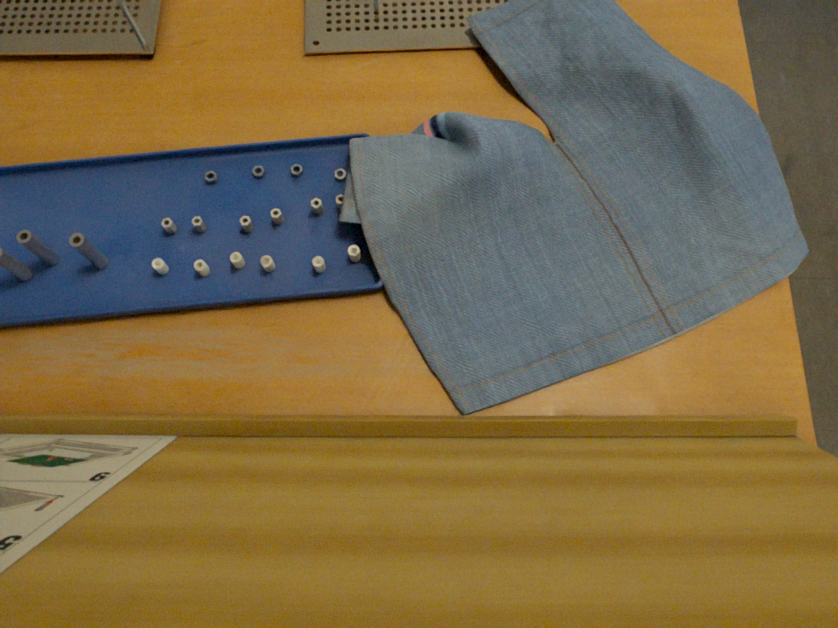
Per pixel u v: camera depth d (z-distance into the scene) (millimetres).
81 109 558
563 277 513
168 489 362
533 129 540
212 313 505
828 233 1483
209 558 281
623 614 239
